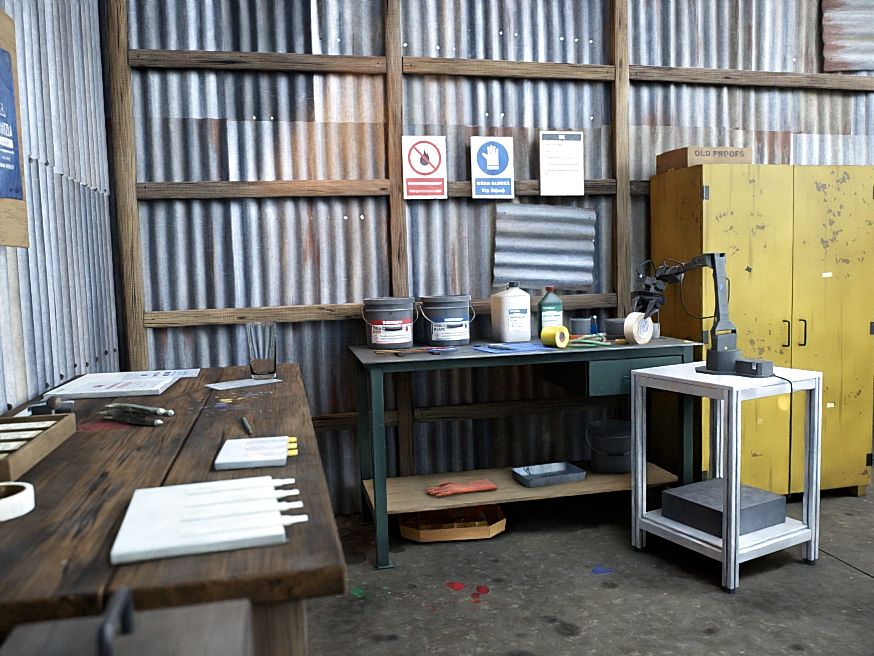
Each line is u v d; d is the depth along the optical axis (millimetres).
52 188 2241
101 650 452
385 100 3304
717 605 2400
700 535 2623
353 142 3281
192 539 750
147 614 547
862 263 3299
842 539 2921
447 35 3338
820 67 3790
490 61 3329
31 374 1984
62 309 2278
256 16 3150
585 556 2838
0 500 858
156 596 669
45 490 976
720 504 2648
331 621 2369
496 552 2904
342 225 3308
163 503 870
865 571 2616
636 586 2561
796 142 3784
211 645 500
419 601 2496
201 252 3186
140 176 3096
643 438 2825
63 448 1213
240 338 3238
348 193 3240
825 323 3281
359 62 3203
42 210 2156
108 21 2969
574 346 2948
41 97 2147
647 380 2753
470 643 2207
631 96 3561
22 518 864
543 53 3456
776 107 3736
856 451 3374
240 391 1745
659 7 3566
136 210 3054
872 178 3275
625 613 2366
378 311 3041
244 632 517
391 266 3363
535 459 3600
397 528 3202
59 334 2265
